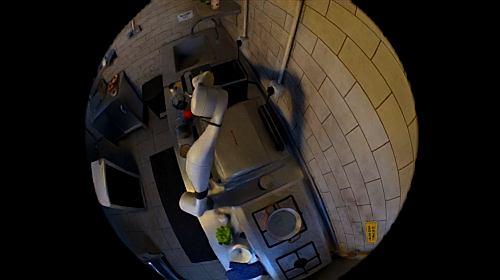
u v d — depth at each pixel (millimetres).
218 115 482
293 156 1018
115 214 1423
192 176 529
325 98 568
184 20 1231
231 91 1048
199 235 1544
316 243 689
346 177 583
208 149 510
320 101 606
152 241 1412
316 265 618
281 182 957
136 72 1476
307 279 601
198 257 1419
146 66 1507
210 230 828
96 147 1668
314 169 852
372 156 407
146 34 1096
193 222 1600
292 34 541
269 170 878
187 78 1208
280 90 862
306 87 660
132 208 1243
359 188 505
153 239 1430
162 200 1662
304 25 468
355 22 248
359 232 507
